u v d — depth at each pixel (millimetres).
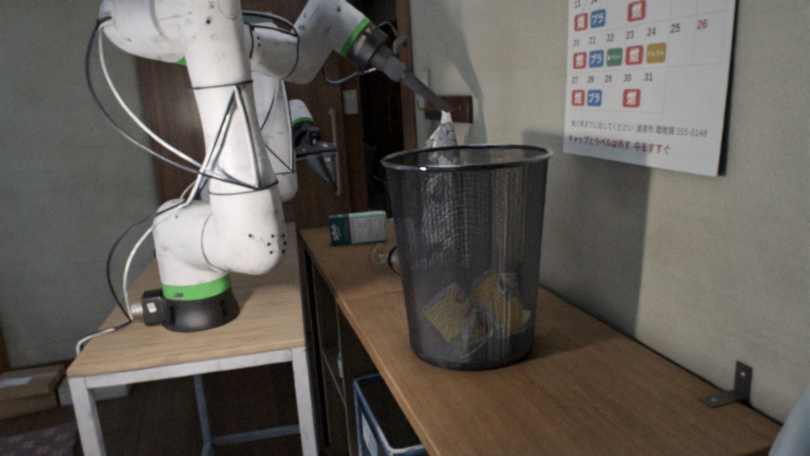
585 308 1218
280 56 1305
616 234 1088
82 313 3092
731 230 837
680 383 896
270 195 1036
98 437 1075
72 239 2999
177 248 1114
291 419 2537
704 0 822
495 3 1421
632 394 874
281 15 2999
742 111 794
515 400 878
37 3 2736
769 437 754
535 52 1276
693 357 940
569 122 1165
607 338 1062
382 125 7777
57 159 2901
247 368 3034
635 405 845
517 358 988
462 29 1621
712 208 864
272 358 1095
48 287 3016
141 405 2732
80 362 1057
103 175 2977
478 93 1576
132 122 2963
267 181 1030
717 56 812
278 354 1095
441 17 1753
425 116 1948
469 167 856
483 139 1583
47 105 2838
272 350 1090
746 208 808
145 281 1505
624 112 1007
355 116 3273
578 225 1203
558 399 873
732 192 827
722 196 844
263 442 2383
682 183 915
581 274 1216
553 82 1224
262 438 2218
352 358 1602
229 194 1002
